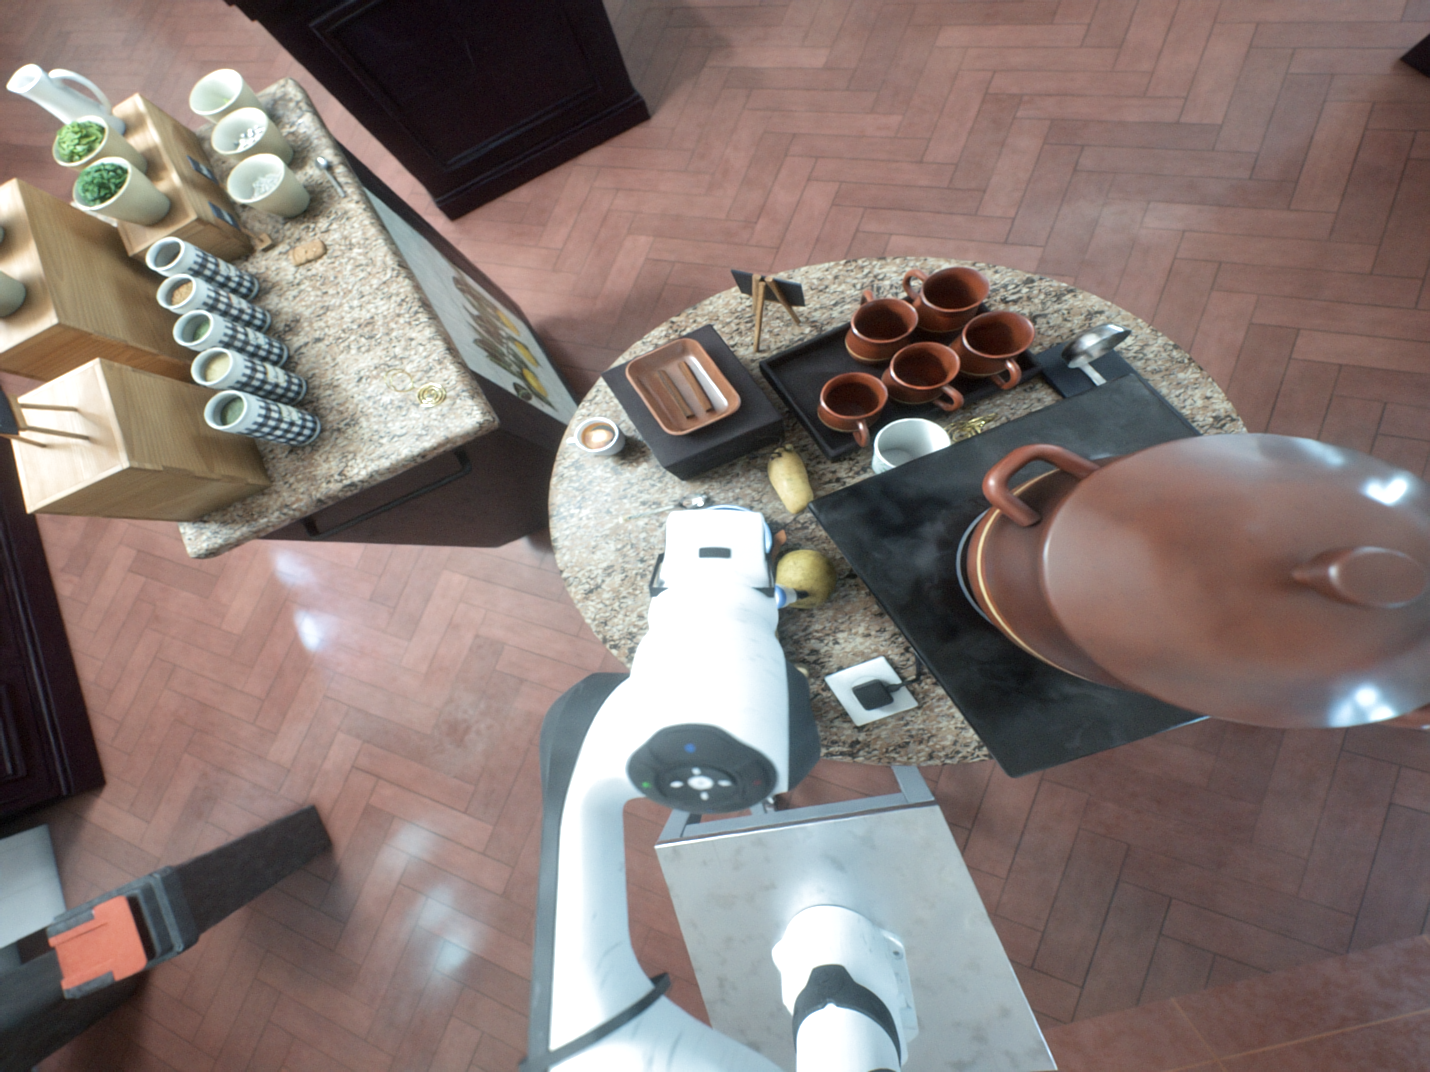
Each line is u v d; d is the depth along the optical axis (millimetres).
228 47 2441
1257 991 1141
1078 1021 1194
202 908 1283
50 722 1838
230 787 1754
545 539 1675
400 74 1475
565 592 1630
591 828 259
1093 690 383
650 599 651
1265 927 1156
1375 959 1111
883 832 662
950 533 421
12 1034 1389
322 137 888
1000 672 397
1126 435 408
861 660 589
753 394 565
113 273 790
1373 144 1383
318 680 1756
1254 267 1390
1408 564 188
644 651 248
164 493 696
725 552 296
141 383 687
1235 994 1147
